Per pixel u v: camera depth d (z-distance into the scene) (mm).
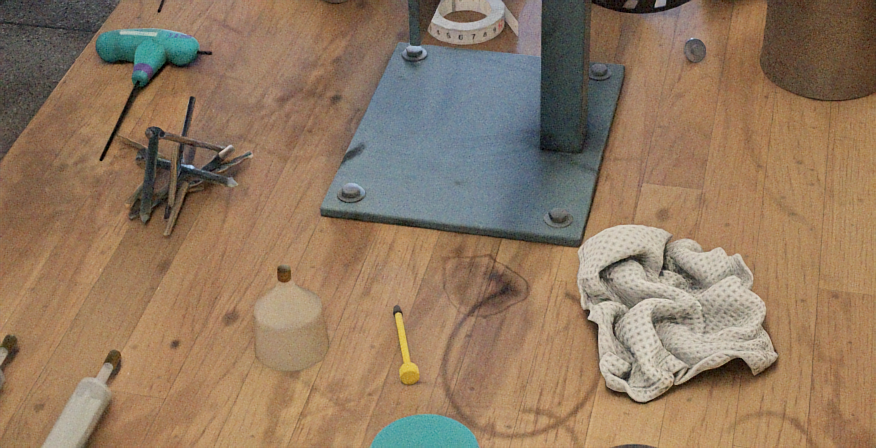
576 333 1013
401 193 1119
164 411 966
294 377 987
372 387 979
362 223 1107
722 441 935
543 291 1046
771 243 1079
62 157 1177
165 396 976
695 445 934
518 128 1178
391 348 1006
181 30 1315
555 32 1095
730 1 1331
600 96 1209
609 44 1282
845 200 1114
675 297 993
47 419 963
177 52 1257
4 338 1002
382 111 1200
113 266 1076
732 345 967
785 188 1127
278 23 1320
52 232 1107
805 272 1054
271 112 1217
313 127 1200
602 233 1019
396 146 1164
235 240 1095
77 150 1184
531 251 1079
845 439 934
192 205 1128
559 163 1143
